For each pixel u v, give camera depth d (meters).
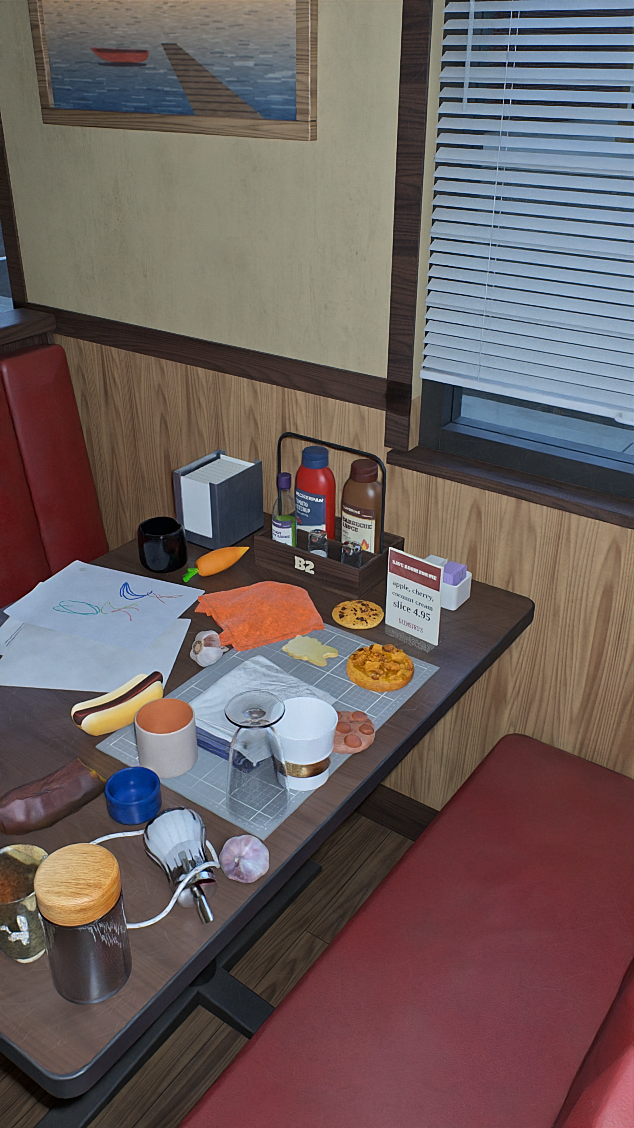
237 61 1.615
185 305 1.928
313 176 1.632
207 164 1.754
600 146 1.355
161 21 1.674
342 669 1.473
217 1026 1.758
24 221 2.112
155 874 1.112
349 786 1.245
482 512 1.703
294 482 1.946
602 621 1.647
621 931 1.398
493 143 1.437
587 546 1.606
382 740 1.327
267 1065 1.222
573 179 1.399
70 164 1.959
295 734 1.271
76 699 1.410
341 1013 1.280
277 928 1.953
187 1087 1.655
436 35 1.427
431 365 1.655
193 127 1.710
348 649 1.522
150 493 2.233
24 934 0.961
